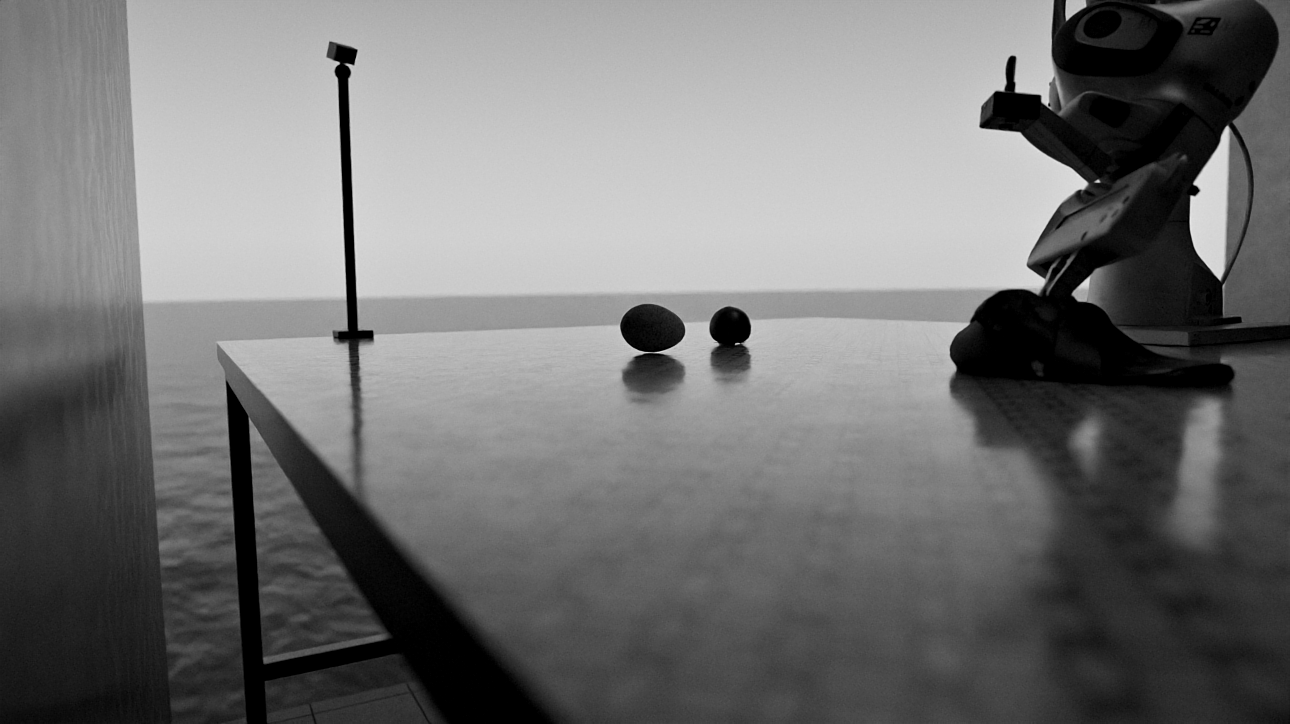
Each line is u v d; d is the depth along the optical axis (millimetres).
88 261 710
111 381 857
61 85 594
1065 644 190
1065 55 809
